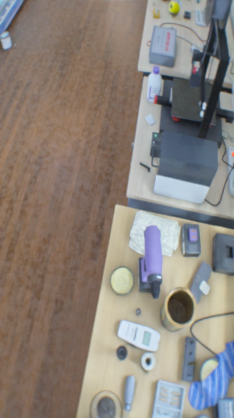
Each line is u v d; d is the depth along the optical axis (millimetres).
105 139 2336
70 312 1743
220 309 976
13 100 2631
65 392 1528
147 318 987
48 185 2175
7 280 1858
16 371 1592
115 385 893
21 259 1921
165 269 1064
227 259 1008
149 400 862
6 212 2094
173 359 915
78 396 1514
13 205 2117
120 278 1023
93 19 3160
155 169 1316
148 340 927
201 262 1063
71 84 2664
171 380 884
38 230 2012
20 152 2339
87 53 2866
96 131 2380
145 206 1318
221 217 1218
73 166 2237
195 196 1181
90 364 930
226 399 778
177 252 1090
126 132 2355
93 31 3045
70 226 2010
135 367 915
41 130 2430
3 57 2963
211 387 813
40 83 2707
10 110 2573
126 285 1009
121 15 3166
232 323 948
